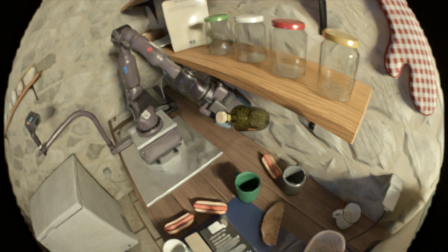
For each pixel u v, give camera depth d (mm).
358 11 231
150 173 806
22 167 589
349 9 249
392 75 233
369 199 445
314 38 384
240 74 406
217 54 533
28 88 503
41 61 593
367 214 468
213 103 474
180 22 563
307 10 344
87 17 751
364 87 318
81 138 1136
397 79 233
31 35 337
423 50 93
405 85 215
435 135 129
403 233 144
